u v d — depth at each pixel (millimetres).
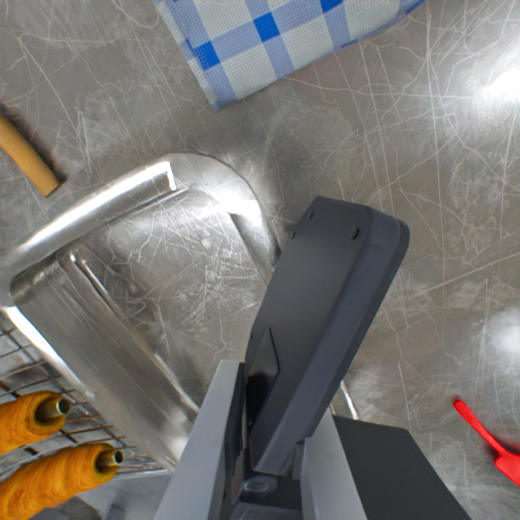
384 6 132
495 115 167
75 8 153
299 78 166
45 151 190
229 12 145
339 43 148
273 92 170
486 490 362
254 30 149
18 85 172
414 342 253
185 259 220
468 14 148
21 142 178
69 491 282
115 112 178
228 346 258
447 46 153
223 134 182
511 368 265
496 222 198
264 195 198
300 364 62
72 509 1917
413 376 273
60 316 199
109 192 135
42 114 178
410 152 181
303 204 200
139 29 155
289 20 144
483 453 332
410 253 213
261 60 157
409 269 220
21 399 254
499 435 314
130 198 136
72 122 181
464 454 337
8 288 164
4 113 179
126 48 160
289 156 186
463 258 213
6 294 167
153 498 409
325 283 64
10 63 167
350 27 141
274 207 202
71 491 282
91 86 170
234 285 228
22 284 175
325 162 187
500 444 320
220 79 163
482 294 227
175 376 279
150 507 426
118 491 405
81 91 172
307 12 140
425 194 193
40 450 377
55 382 275
